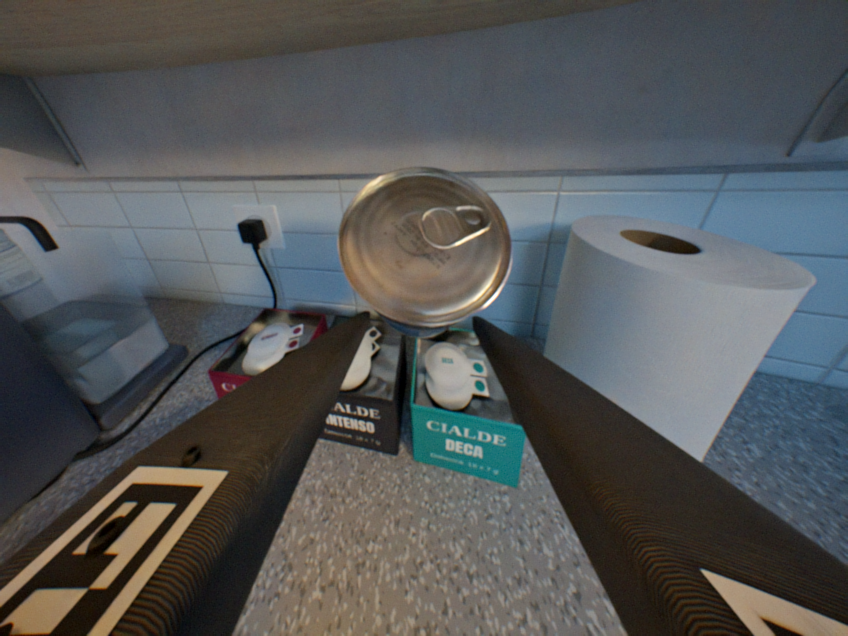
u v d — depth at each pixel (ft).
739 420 0.866
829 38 0.698
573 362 0.731
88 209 1.467
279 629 0.565
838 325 0.919
